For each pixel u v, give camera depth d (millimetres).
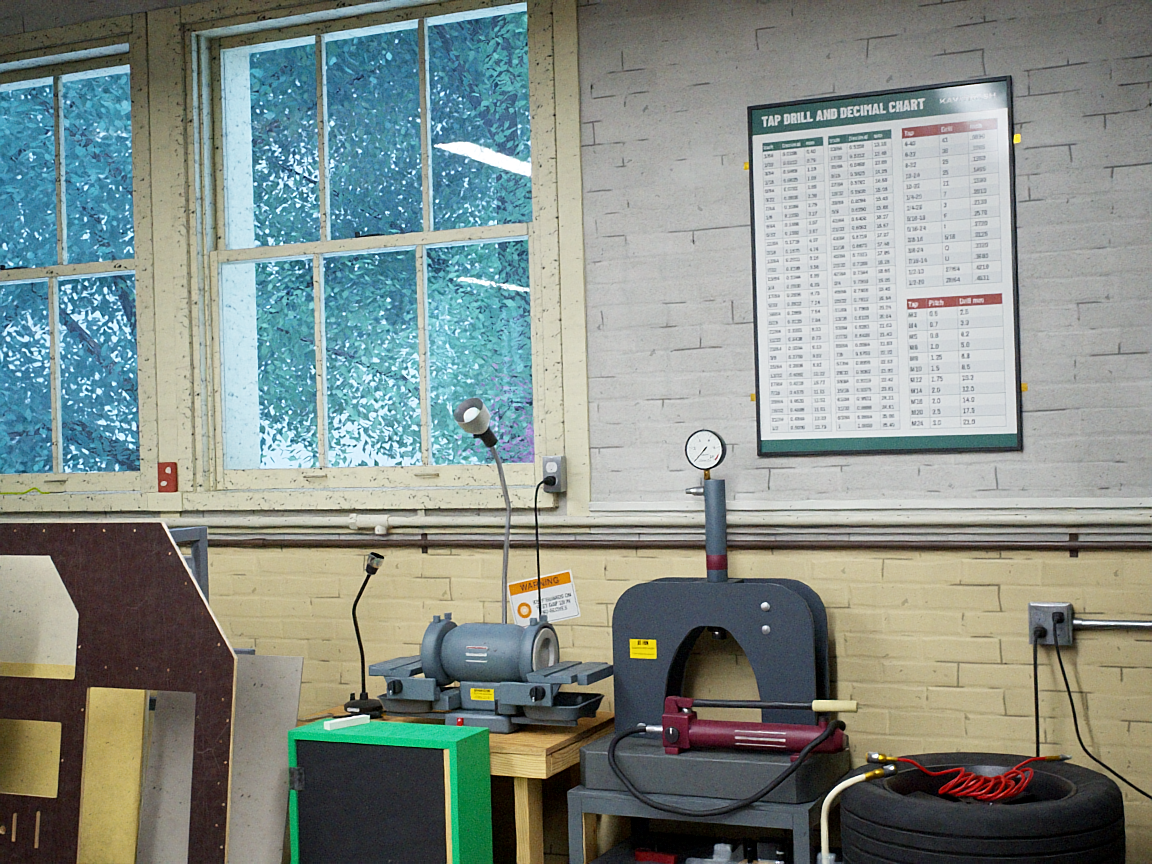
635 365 4396
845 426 4140
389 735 3890
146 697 4352
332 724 3991
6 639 4584
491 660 4144
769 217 4222
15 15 5332
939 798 3613
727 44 4277
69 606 4498
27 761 4484
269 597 4917
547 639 4198
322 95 4950
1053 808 3242
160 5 5076
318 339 4903
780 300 4211
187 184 5037
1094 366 3886
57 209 5400
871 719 4125
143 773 4330
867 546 4102
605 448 4436
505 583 4325
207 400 5050
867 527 4112
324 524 4773
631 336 4401
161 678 3959
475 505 4571
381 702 4258
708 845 4195
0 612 4604
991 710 3997
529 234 4589
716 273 4295
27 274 5387
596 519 4397
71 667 4461
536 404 4584
